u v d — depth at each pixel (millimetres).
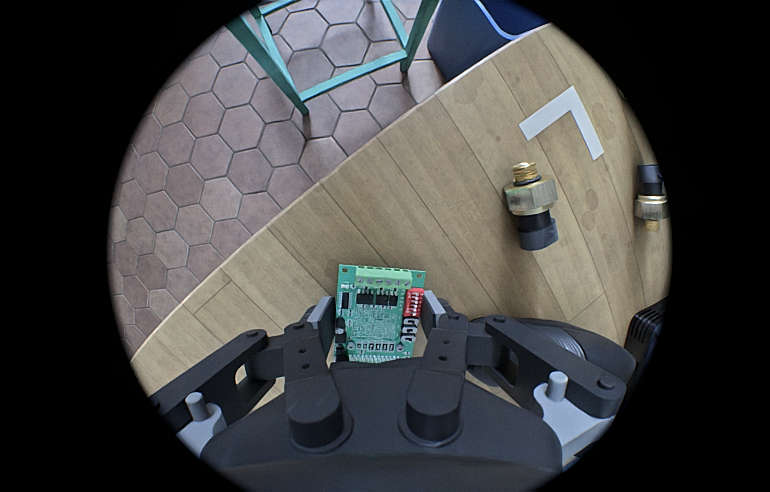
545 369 70
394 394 64
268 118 814
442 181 147
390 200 147
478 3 444
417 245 156
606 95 142
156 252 886
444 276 164
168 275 915
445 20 599
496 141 144
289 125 828
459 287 167
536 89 138
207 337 158
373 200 146
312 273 154
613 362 136
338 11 739
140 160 786
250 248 146
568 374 63
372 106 842
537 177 132
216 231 895
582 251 171
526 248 146
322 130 846
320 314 119
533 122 143
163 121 763
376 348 151
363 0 737
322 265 153
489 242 161
